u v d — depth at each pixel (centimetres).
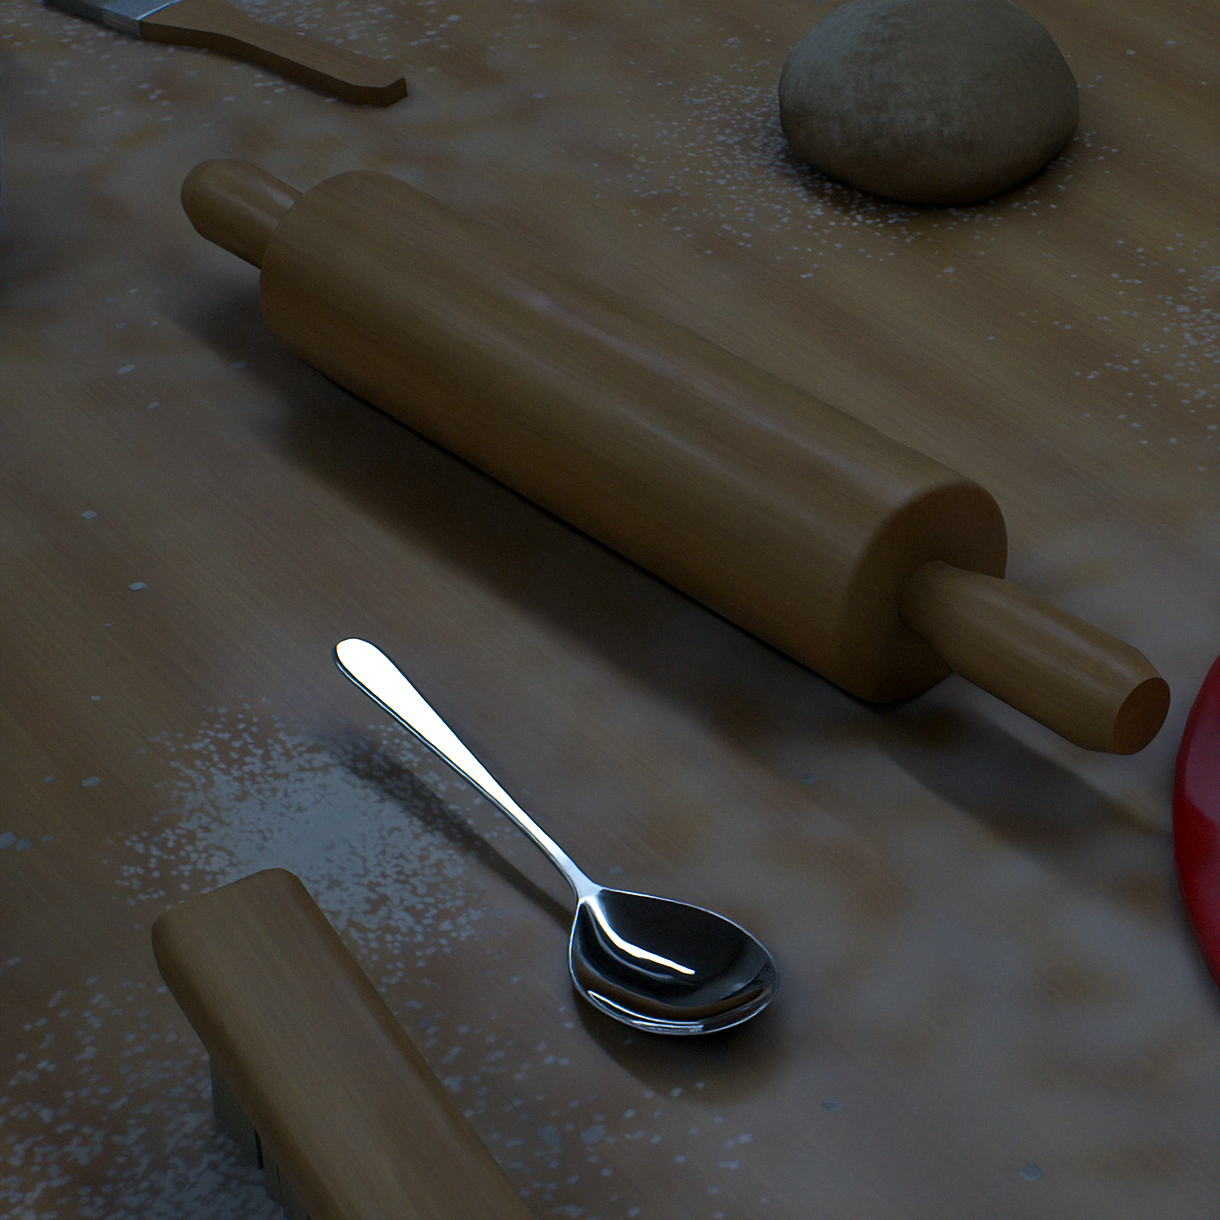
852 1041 77.8
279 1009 68.9
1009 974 79.8
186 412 102.1
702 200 113.7
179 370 104.3
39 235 112.2
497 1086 76.5
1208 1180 73.9
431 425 96.2
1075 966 80.1
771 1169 74.2
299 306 98.9
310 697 89.4
